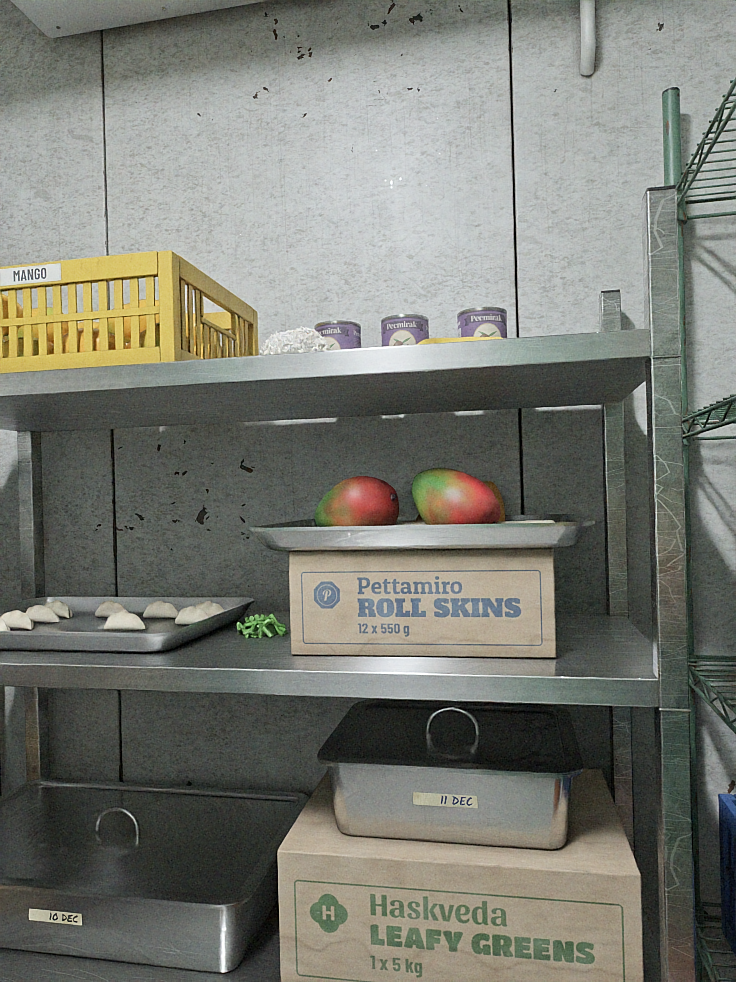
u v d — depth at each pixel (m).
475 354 0.747
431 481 0.847
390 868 0.816
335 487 0.897
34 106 1.330
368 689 0.773
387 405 1.041
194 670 0.814
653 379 0.710
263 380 0.796
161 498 1.285
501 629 0.818
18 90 1.337
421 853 0.824
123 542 1.300
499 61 1.159
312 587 0.855
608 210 1.127
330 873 0.829
